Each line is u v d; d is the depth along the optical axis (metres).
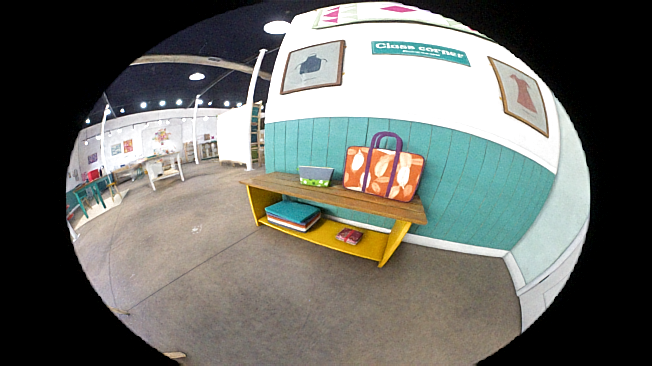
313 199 0.607
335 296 0.491
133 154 2.424
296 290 0.512
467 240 0.666
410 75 0.394
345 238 0.781
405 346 0.162
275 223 0.914
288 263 0.683
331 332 0.290
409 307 0.387
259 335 0.229
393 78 0.447
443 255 0.714
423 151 0.606
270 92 0.766
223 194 1.542
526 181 0.316
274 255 0.731
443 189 0.642
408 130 0.587
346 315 0.383
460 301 0.327
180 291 0.305
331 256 0.762
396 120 0.585
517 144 0.282
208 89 2.711
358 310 0.408
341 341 0.240
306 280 0.580
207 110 5.133
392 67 0.398
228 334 0.184
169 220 0.846
